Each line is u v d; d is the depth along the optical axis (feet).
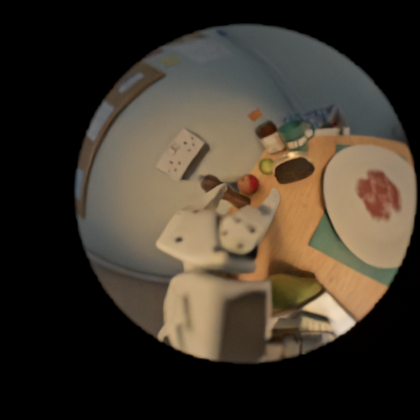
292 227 0.531
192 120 0.638
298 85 0.936
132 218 0.440
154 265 0.593
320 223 0.402
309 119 0.967
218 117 0.792
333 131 0.551
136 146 0.362
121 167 0.297
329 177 0.419
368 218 0.176
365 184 0.231
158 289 0.459
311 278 0.257
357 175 0.285
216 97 0.665
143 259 0.491
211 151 0.886
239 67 0.550
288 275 0.317
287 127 0.705
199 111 0.638
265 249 0.574
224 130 0.895
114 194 0.272
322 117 0.828
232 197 0.773
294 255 0.424
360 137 0.290
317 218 0.440
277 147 0.928
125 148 0.281
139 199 0.492
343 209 0.306
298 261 0.386
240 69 0.581
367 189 0.215
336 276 0.187
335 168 0.406
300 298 0.177
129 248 0.372
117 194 0.300
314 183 0.552
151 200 0.586
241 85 0.749
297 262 0.387
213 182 0.618
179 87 0.362
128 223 0.402
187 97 0.483
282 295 0.210
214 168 0.964
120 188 0.322
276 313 0.224
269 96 1.118
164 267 0.697
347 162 0.351
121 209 0.342
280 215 0.639
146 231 0.559
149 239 0.581
